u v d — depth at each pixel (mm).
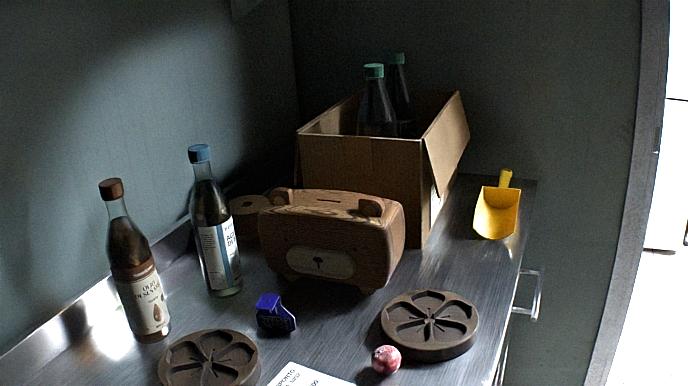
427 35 1145
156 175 905
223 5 1023
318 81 1309
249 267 889
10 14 591
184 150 968
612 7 941
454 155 973
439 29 1127
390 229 731
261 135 1210
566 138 1096
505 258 843
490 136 1174
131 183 849
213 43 1010
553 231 1192
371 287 762
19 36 611
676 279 2051
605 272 1168
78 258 753
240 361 643
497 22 1065
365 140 857
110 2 755
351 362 651
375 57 1219
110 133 795
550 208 1174
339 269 758
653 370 1580
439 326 676
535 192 1068
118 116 806
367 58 1229
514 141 1153
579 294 1220
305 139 902
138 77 837
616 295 1167
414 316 702
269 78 1215
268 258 818
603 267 1166
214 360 644
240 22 1084
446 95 1112
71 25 692
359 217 735
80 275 758
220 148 1072
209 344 677
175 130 939
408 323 680
